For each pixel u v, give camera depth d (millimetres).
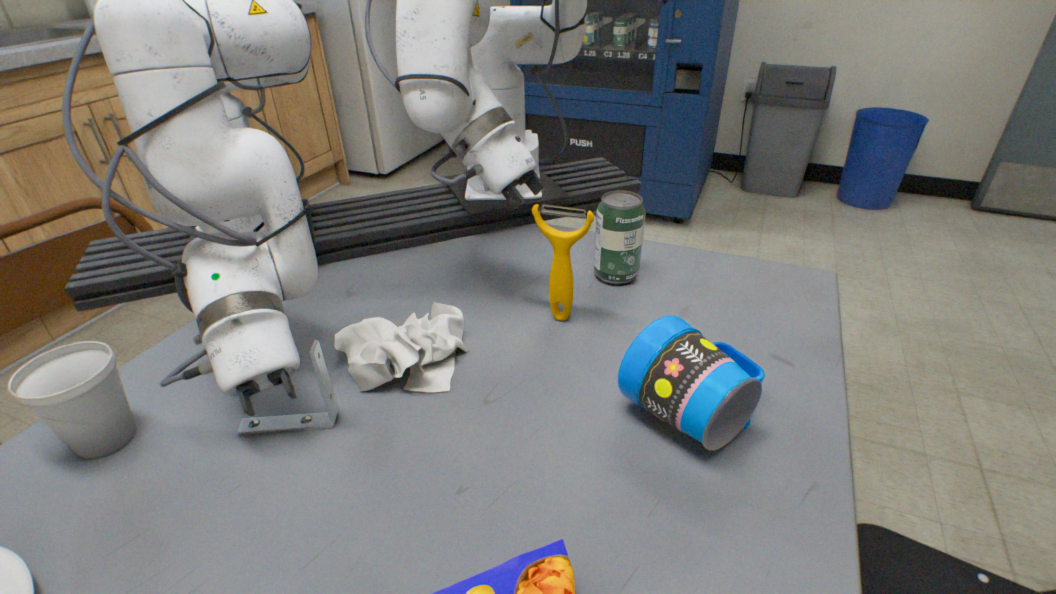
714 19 2070
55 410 494
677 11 2100
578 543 462
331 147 2916
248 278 527
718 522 475
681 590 427
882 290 2111
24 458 547
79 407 503
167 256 819
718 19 2065
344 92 2930
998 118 2563
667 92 2278
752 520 476
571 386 621
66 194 1825
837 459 528
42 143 1733
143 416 593
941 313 1980
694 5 2071
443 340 640
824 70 2559
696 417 501
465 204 924
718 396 492
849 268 2250
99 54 1823
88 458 543
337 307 760
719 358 517
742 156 3093
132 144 1988
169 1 456
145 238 857
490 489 508
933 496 1349
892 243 2419
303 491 510
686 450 542
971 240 2430
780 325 707
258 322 518
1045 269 2216
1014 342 1835
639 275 815
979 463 1428
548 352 671
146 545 467
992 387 1660
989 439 1493
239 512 492
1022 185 2543
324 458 542
